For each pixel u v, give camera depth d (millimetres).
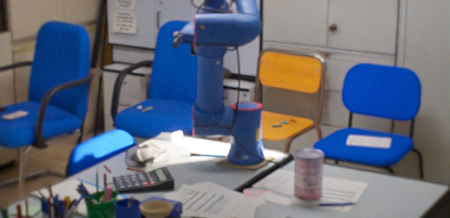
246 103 3696
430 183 3502
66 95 5306
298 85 5424
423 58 5172
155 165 3685
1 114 5252
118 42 6150
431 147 5271
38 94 5484
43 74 5447
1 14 5646
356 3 5285
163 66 5736
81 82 5137
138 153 3670
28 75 5858
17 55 5747
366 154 4749
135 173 3540
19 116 5217
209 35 3337
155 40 6006
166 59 5731
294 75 5434
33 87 5503
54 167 5897
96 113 6271
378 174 3593
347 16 5330
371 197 3367
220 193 3390
